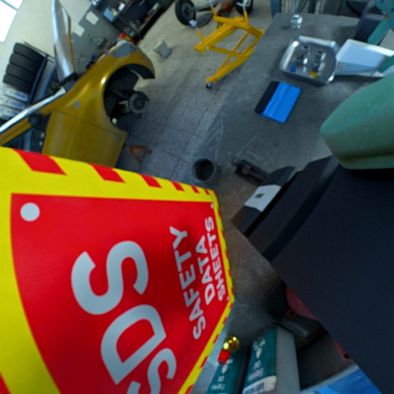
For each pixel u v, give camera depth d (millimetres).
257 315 225
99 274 64
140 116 1812
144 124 1741
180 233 148
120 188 94
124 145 1369
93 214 71
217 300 185
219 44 1205
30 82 1236
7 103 1077
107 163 1249
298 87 200
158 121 1600
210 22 1284
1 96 970
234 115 271
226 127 280
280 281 198
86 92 732
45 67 1462
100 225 74
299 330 170
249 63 250
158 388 56
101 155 1144
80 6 1107
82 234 62
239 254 257
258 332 217
